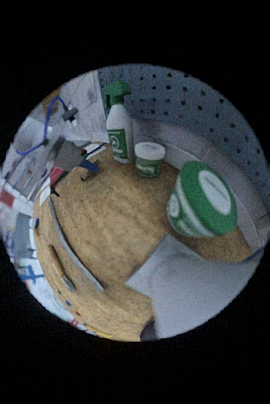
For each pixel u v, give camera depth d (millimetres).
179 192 94
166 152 213
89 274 95
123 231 146
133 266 114
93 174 226
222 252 93
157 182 197
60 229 137
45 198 197
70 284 67
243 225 86
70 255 108
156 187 190
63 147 73
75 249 124
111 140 178
